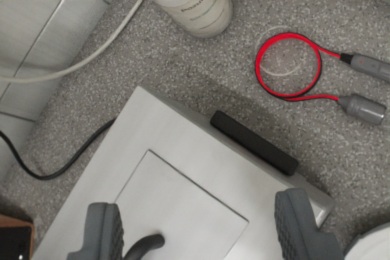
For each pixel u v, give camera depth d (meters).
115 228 0.157
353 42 0.550
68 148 0.617
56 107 0.637
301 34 0.569
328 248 0.140
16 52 0.543
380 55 0.538
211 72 0.588
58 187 0.608
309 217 0.154
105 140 0.372
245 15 0.594
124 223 0.348
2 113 0.574
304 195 0.165
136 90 0.374
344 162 0.521
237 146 0.377
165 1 0.481
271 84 0.565
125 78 0.618
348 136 0.527
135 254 0.305
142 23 0.631
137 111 0.370
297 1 0.581
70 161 0.605
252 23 0.589
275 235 0.321
